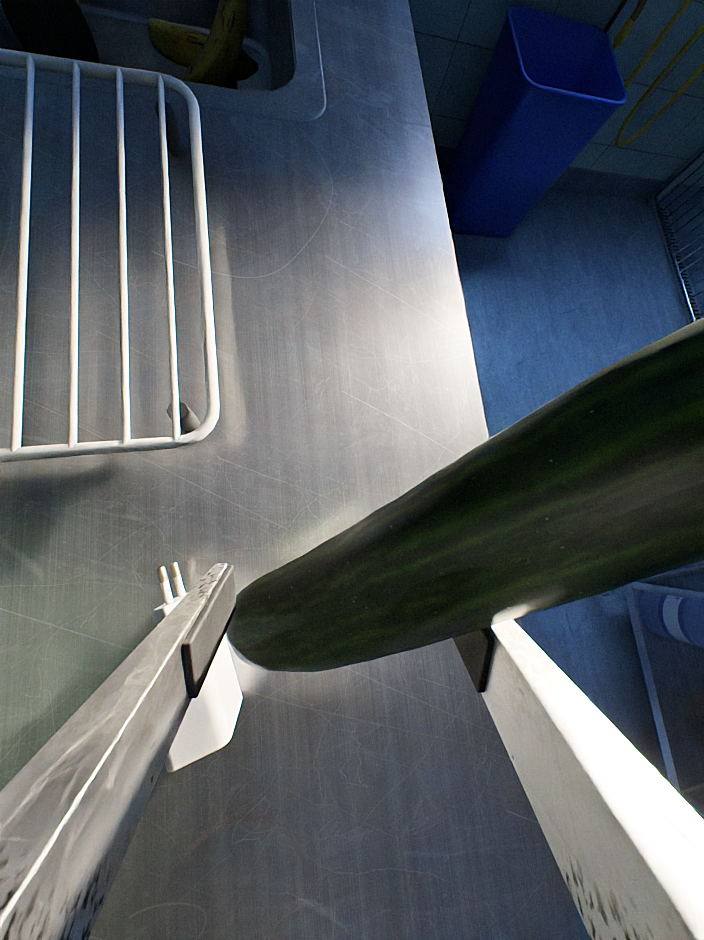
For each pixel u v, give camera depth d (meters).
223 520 0.200
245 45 0.522
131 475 0.194
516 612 0.067
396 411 0.237
